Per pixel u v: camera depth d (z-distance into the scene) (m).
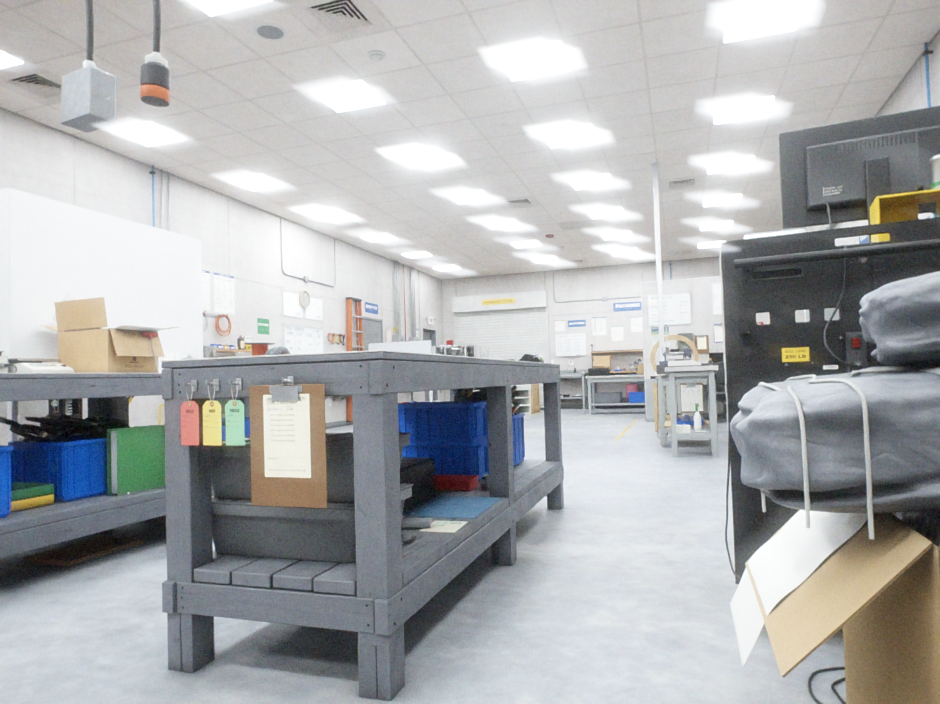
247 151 7.436
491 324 16.769
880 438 0.817
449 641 1.932
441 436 3.114
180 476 1.794
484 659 1.800
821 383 0.930
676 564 2.644
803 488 0.853
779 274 2.086
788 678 1.636
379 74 5.669
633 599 2.246
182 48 5.142
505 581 2.488
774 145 7.754
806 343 1.837
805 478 0.841
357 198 9.456
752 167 8.559
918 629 0.831
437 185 8.942
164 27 4.835
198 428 1.750
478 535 2.271
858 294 1.782
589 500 4.064
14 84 5.660
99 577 2.703
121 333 3.206
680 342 11.063
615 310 15.799
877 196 1.841
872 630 1.045
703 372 6.019
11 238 3.254
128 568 2.826
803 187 2.167
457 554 2.058
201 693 1.649
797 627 0.887
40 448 2.937
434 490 2.754
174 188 8.186
